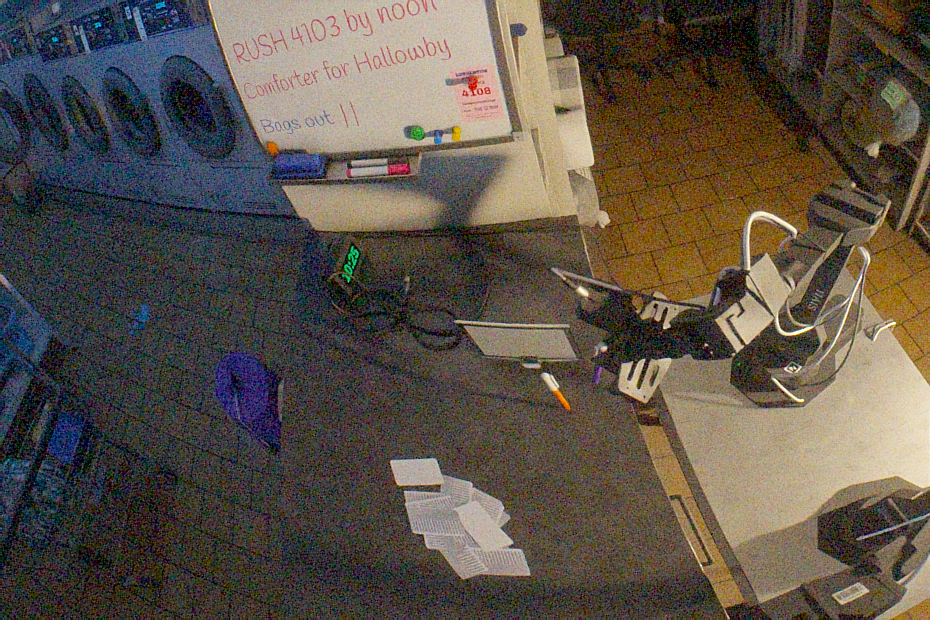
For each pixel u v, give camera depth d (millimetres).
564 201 1393
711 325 412
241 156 1519
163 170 1308
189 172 1398
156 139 1232
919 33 1974
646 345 442
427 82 752
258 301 1289
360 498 260
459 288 741
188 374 639
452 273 771
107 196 1075
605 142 2793
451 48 746
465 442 442
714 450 601
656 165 2622
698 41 3860
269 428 546
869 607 93
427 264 779
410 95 749
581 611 183
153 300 840
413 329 629
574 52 3720
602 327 429
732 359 796
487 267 793
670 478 1036
